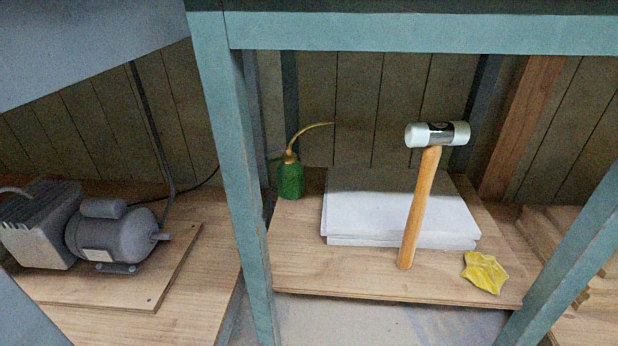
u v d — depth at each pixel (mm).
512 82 749
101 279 656
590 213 392
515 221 840
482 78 708
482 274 551
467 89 832
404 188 708
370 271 576
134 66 505
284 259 601
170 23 380
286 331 802
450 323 821
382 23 266
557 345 565
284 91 767
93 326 587
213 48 290
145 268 681
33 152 1091
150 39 342
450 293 537
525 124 774
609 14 248
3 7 192
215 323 592
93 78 908
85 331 579
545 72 700
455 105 860
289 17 269
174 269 678
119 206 620
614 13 247
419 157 966
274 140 977
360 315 840
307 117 920
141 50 327
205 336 571
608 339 569
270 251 618
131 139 1021
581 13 249
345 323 821
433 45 272
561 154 918
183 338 568
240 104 329
